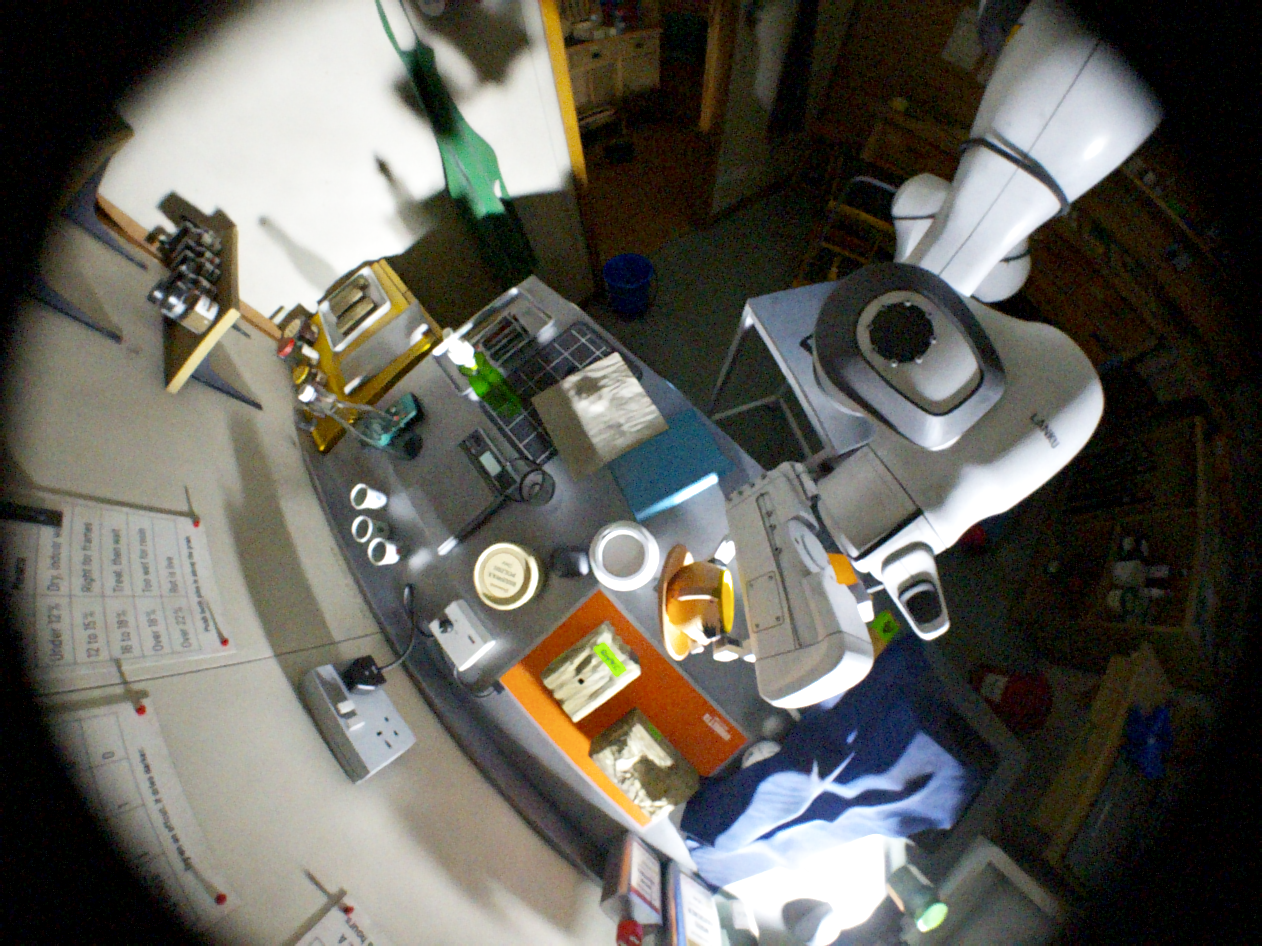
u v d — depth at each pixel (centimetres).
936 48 85.7
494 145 81.0
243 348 55.4
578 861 34.3
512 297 70.5
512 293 70.1
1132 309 73.0
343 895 13.7
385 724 30.5
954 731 39.2
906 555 15.7
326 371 70.1
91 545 13.1
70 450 13.4
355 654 38.0
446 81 56.8
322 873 14.0
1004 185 12.1
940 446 14.1
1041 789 63.8
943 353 12.2
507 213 104.7
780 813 32.8
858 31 104.6
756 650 20.6
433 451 60.9
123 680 11.0
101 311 20.4
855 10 95.1
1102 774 36.0
